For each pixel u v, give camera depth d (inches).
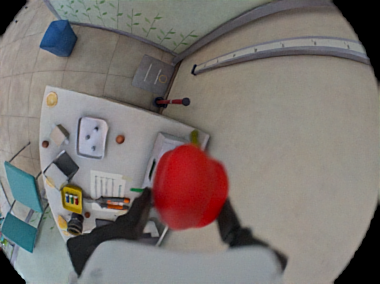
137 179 15.90
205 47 24.00
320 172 4.45
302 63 5.87
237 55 13.17
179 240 16.18
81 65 26.47
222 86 16.36
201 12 13.21
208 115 18.03
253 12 8.56
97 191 13.84
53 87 7.78
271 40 8.79
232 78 14.70
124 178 15.02
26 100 18.11
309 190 4.91
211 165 3.52
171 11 14.49
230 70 15.27
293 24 5.25
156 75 38.58
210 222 3.68
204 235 12.43
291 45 6.02
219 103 16.31
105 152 13.00
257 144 10.14
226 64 15.86
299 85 6.54
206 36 19.48
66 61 23.02
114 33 26.92
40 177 28.01
